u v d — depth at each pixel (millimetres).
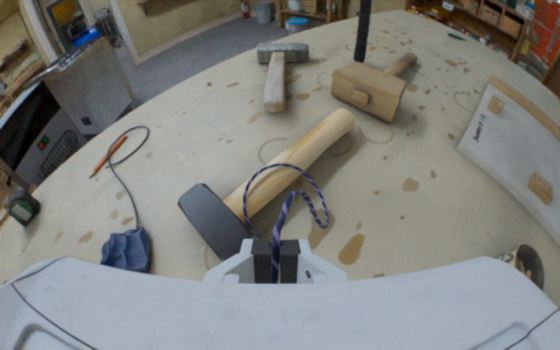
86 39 2314
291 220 282
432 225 258
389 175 311
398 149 339
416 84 455
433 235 250
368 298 57
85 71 1283
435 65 522
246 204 260
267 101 376
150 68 2647
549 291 154
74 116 1494
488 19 980
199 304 55
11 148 370
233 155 353
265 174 280
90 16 3659
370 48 576
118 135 420
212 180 327
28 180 450
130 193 323
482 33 1267
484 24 1195
